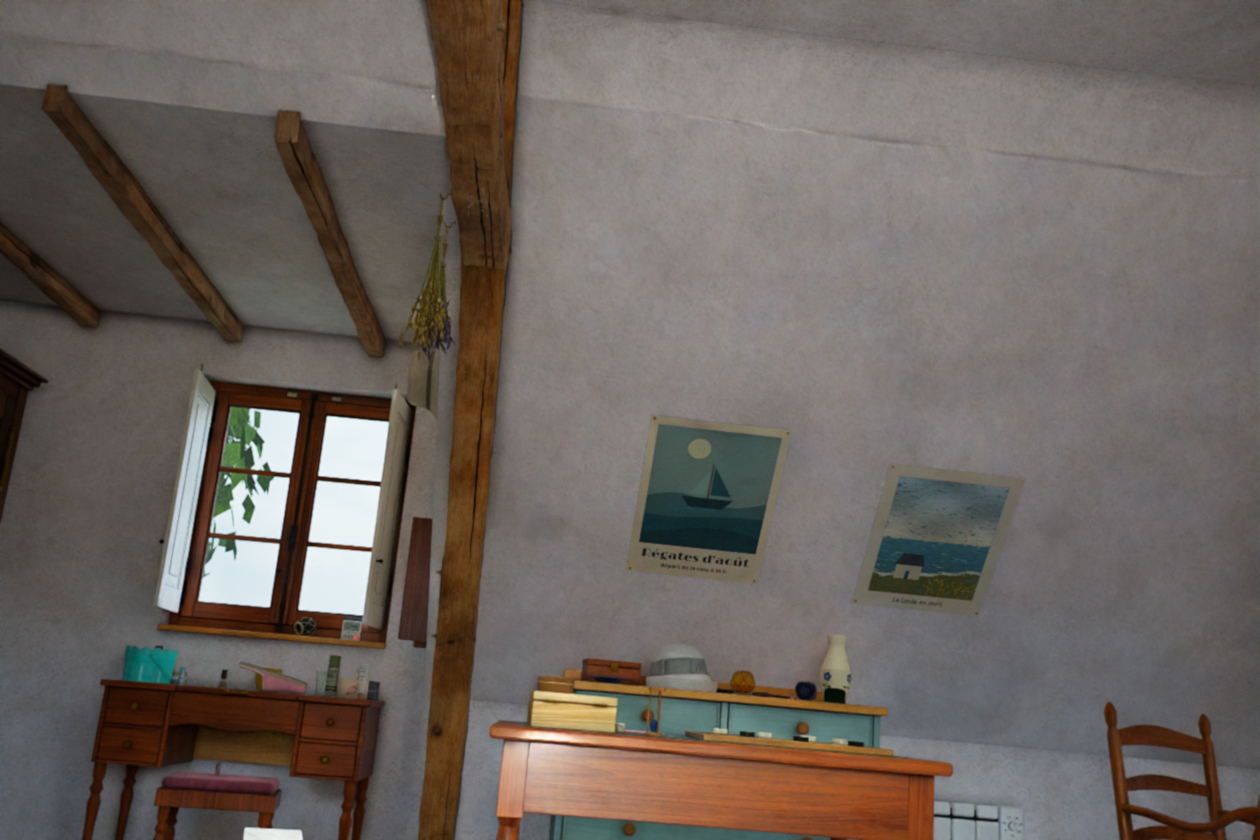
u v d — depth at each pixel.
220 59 3.186
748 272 3.497
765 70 3.212
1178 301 3.550
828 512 3.913
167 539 4.680
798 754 2.079
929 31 3.069
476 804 4.225
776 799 2.085
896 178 3.360
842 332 3.594
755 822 2.073
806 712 3.761
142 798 4.737
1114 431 3.768
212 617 5.021
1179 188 3.380
